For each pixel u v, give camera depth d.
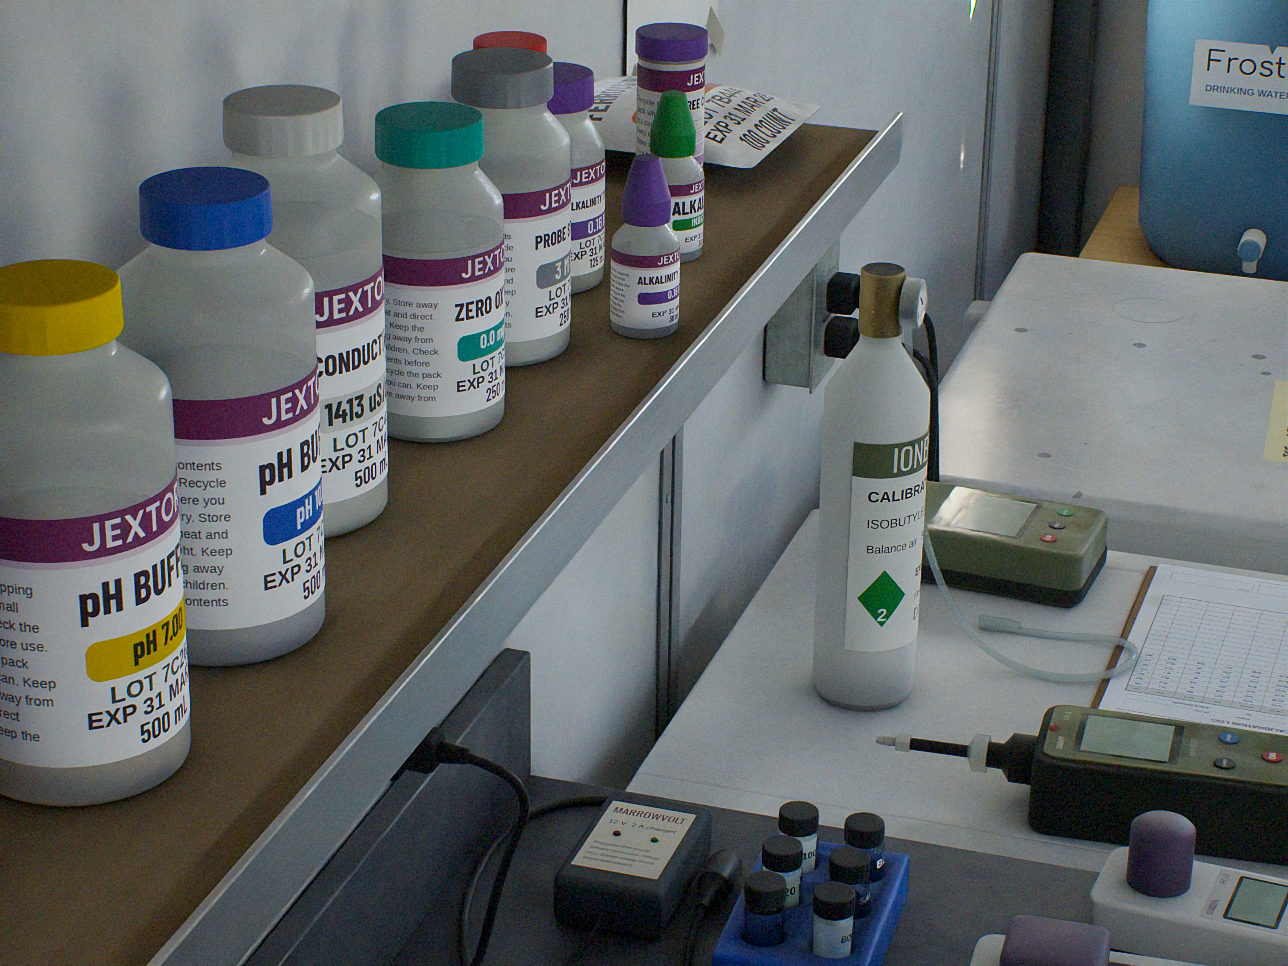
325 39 1.447
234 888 0.856
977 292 3.328
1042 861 1.882
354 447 1.097
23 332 0.863
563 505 1.115
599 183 1.355
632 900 1.685
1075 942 1.551
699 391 1.284
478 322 1.181
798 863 1.665
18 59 1.156
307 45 1.427
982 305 2.941
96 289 0.874
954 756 2.011
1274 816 1.867
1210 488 2.453
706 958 1.679
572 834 1.807
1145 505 2.421
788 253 1.409
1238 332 2.807
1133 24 3.618
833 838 1.807
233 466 0.974
